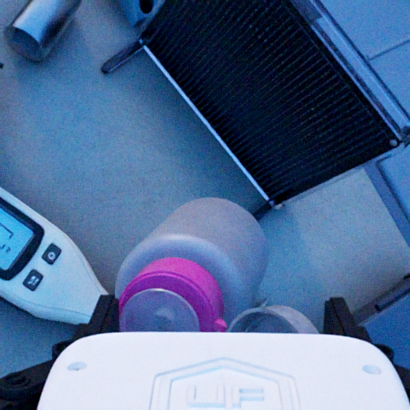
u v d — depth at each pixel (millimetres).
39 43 440
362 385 197
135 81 488
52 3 446
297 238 507
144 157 479
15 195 443
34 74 464
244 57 424
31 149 453
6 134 449
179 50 469
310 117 413
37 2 444
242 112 458
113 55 486
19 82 459
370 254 525
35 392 236
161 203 476
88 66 478
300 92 407
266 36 398
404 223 541
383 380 201
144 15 488
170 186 481
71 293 414
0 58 458
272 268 495
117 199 466
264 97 435
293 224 508
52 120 462
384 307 472
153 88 492
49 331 433
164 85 495
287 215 508
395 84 654
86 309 416
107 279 452
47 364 249
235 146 490
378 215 535
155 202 475
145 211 471
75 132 465
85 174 462
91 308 417
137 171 475
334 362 209
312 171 447
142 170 476
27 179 448
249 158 490
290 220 508
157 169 480
